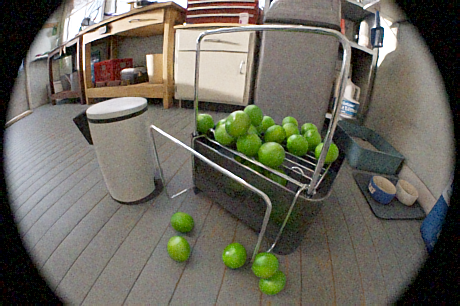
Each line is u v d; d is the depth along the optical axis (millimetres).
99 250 292
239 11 972
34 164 498
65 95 1521
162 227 394
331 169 489
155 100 1618
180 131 939
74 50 1724
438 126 372
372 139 941
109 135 339
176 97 1267
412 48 465
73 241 284
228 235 396
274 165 333
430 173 417
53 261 208
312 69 629
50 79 1481
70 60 1866
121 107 339
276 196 303
